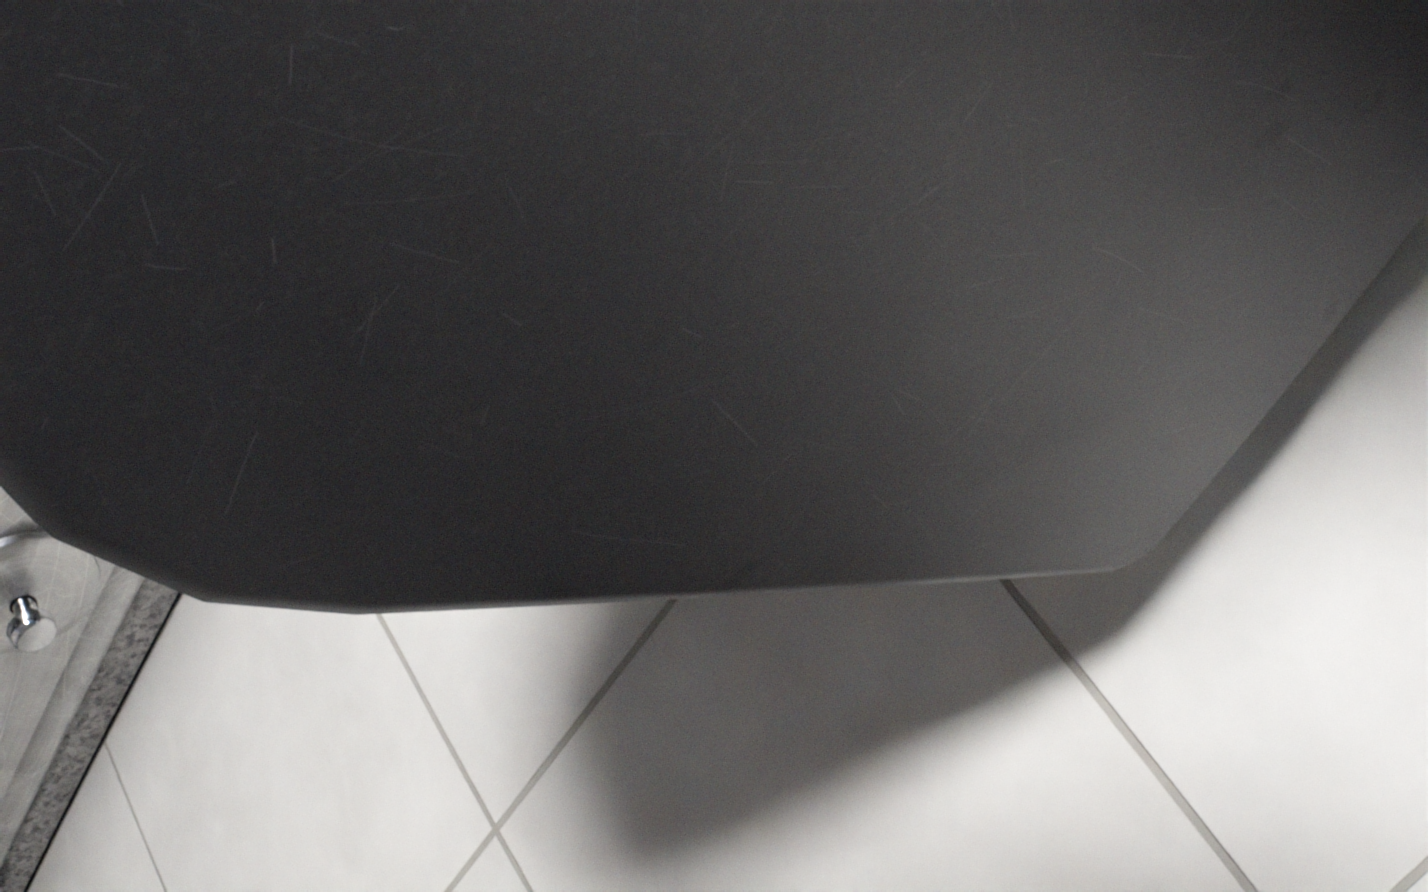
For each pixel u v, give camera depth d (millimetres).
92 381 166
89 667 707
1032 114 214
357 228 170
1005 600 430
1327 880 363
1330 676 368
